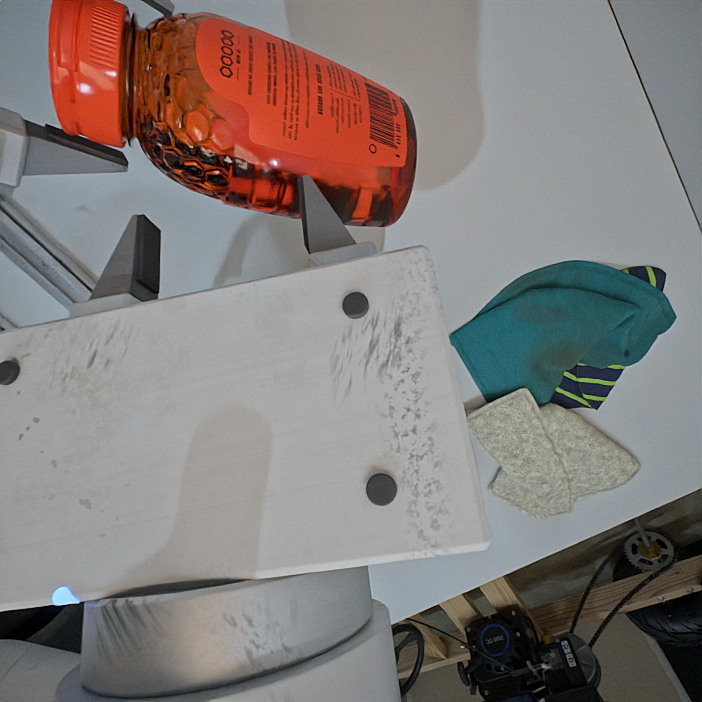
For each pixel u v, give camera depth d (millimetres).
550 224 431
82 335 103
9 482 94
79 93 134
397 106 179
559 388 516
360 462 84
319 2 353
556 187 415
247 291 100
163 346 99
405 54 368
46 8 357
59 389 100
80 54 129
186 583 82
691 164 382
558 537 639
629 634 1660
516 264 450
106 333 102
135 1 354
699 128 345
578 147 399
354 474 83
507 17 355
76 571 86
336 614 88
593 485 570
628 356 466
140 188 421
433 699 1942
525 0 350
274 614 80
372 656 87
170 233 441
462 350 493
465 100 383
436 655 1637
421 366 87
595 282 454
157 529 86
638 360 482
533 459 528
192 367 96
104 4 133
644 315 443
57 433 96
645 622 1512
